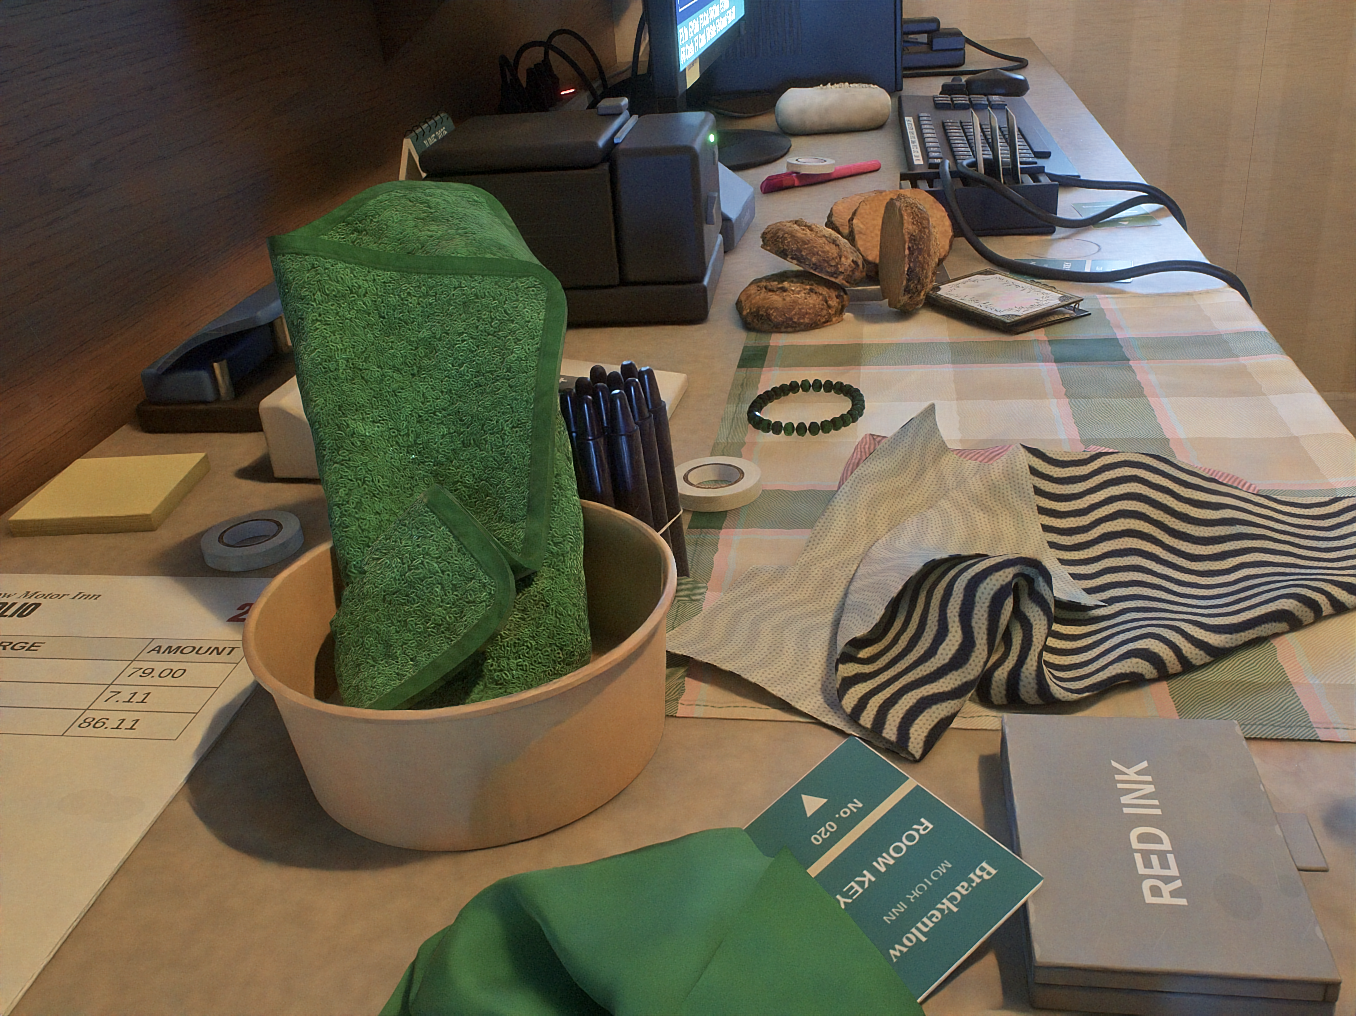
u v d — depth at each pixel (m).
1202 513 0.552
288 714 0.409
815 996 0.301
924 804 0.386
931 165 1.167
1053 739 0.412
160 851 0.422
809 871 0.384
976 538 0.545
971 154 1.199
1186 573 0.525
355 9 1.132
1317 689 0.453
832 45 1.641
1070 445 0.652
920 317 0.853
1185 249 0.951
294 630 0.466
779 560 0.567
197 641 0.540
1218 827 0.370
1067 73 2.148
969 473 0.593
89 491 0.671
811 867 0.384
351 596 0.462
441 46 1.349
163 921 0.392
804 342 0.826
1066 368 0.749
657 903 0.310
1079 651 0.477
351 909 0.391
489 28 1.511
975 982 0.348
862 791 0.399
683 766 0.442
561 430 0.490
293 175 1.015
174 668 0.522
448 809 0.400
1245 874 0.352
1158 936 0.335
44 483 0.716
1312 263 2.226
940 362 0.775
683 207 0.839
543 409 0.478
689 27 1.185
